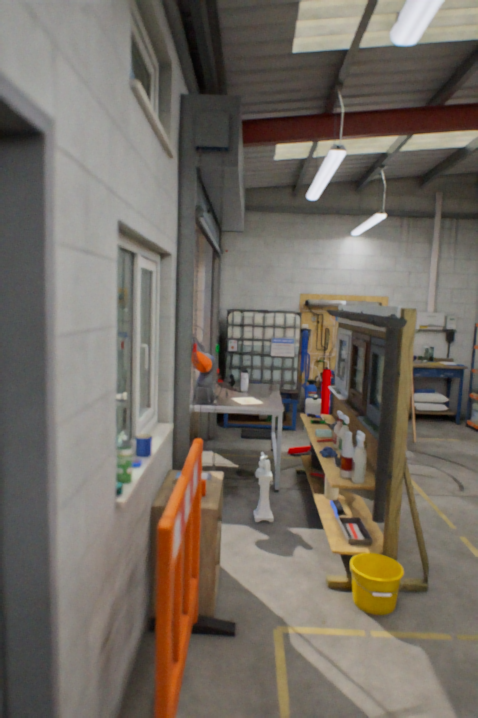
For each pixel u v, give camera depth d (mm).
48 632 1228
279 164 6276
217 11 2917
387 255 7474
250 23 3034
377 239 7451
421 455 5647
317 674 2219
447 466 5277
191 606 2219
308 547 3400
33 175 1099
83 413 1417
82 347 1387
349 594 2855
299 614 2653
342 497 3802
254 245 7517
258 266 7552
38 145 1091
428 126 4171
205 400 4319
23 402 1161
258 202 7442
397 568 2785
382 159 6066
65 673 1340
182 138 2981
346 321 4273
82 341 1385
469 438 6477
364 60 3606
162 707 1529
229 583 2927
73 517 1364
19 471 1181
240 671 2222
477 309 7526
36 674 1243
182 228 3043
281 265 7540
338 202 7406
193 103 2955
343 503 3686
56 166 1153
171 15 2396
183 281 3080
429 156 6276
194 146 2984
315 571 3093
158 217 2420
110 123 1564
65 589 1320
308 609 2700
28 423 1166
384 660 2321
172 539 1491
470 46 3482
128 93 1764
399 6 2948
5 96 904
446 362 7517
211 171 3135
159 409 2996
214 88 3543
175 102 2778
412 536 3616
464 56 3650
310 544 3444
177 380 3154
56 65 1126
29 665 1240
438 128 4127
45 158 1095
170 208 2757
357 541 3049
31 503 1189
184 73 3012
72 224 1272
